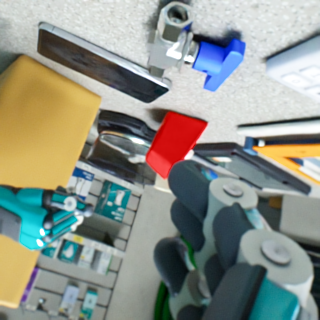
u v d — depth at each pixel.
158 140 0.375
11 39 0.370
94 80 0.396
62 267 1.558
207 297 0.074
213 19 0.218
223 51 0.228
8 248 0.337
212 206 0.054
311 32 0.197
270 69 0.226
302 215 1.569
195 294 0.074
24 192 0.276
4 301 0.324
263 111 0.314
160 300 1.735
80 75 0.397
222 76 0.241
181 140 0.373
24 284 0.337
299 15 0.188
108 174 1.639
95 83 0.404
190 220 0.079
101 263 1.543
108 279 1.646
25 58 0.395
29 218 0.264
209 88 0.266
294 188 0.457
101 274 1.636
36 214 0.265
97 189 1.747
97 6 0.251
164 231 1.890
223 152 0.437
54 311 1.491
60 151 0.392
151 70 0.265
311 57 0.195
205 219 0.057
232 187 0.056
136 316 1.680
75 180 1.575
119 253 1.555
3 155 0.357
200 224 0.078
